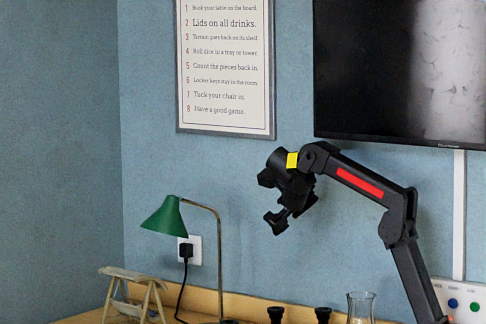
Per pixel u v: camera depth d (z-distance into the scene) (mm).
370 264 3042
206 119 3282
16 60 3169
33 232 3263
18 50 3171
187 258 3376
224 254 3323
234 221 3288
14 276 3221
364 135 2923
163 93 3383
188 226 3389
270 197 3205
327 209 3100
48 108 3271
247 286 3289
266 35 3128
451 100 2771
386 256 3011
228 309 3308
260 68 3153
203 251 3367
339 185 3069
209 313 3350
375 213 3015
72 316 3352
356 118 2930
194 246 3372
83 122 3379
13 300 3225
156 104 3404
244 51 3177
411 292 2743
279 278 3220
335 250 3101
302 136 3119
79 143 3373
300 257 3170
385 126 2884
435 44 2778
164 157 3411
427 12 2780
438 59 2778
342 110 2952
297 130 3126
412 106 2834
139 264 3520
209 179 3322
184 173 3374
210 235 3345
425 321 2736
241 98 3202
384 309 3034
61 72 3298
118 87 3478
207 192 3332
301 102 3107
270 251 3227
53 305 3342
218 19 3215
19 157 3203
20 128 3198
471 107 2743
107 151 3463
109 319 3251
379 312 3044
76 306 3412
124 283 3561
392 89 2860
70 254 3378
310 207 3131
